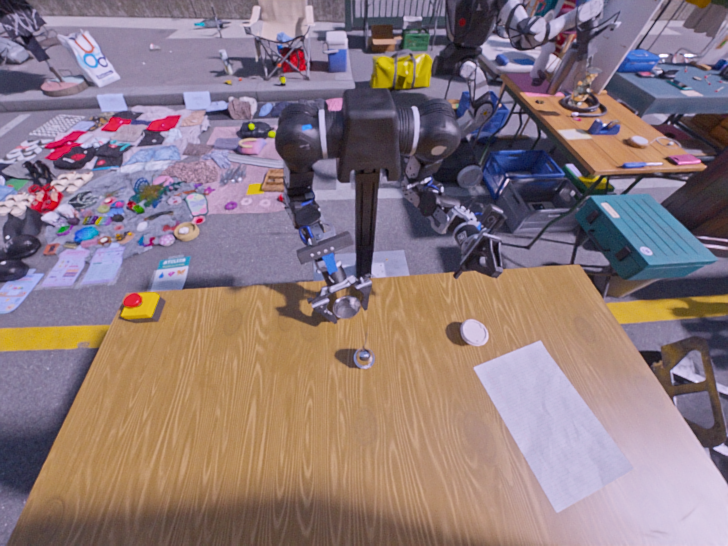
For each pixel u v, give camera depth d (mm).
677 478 535
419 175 687
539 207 2121
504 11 1308
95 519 498
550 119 1536
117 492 521
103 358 673
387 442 572
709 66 2001
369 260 952
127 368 659
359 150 550
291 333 713
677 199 1861
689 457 556
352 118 495
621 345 696
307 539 485
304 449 565
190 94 3088
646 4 1394
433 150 574
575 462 551
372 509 509
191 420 595
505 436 579
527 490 526
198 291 787
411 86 3383
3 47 3505
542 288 797
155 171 2365
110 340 700
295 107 541
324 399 621
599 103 1586
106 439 572
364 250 883
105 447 564
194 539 484
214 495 520
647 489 526
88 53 2981
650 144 1390
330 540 484
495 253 530
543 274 826
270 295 780
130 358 673
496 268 502
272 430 584
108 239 1899
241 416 600
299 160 570
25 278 1737
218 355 679
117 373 652
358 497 520
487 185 2274
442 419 598
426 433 582
